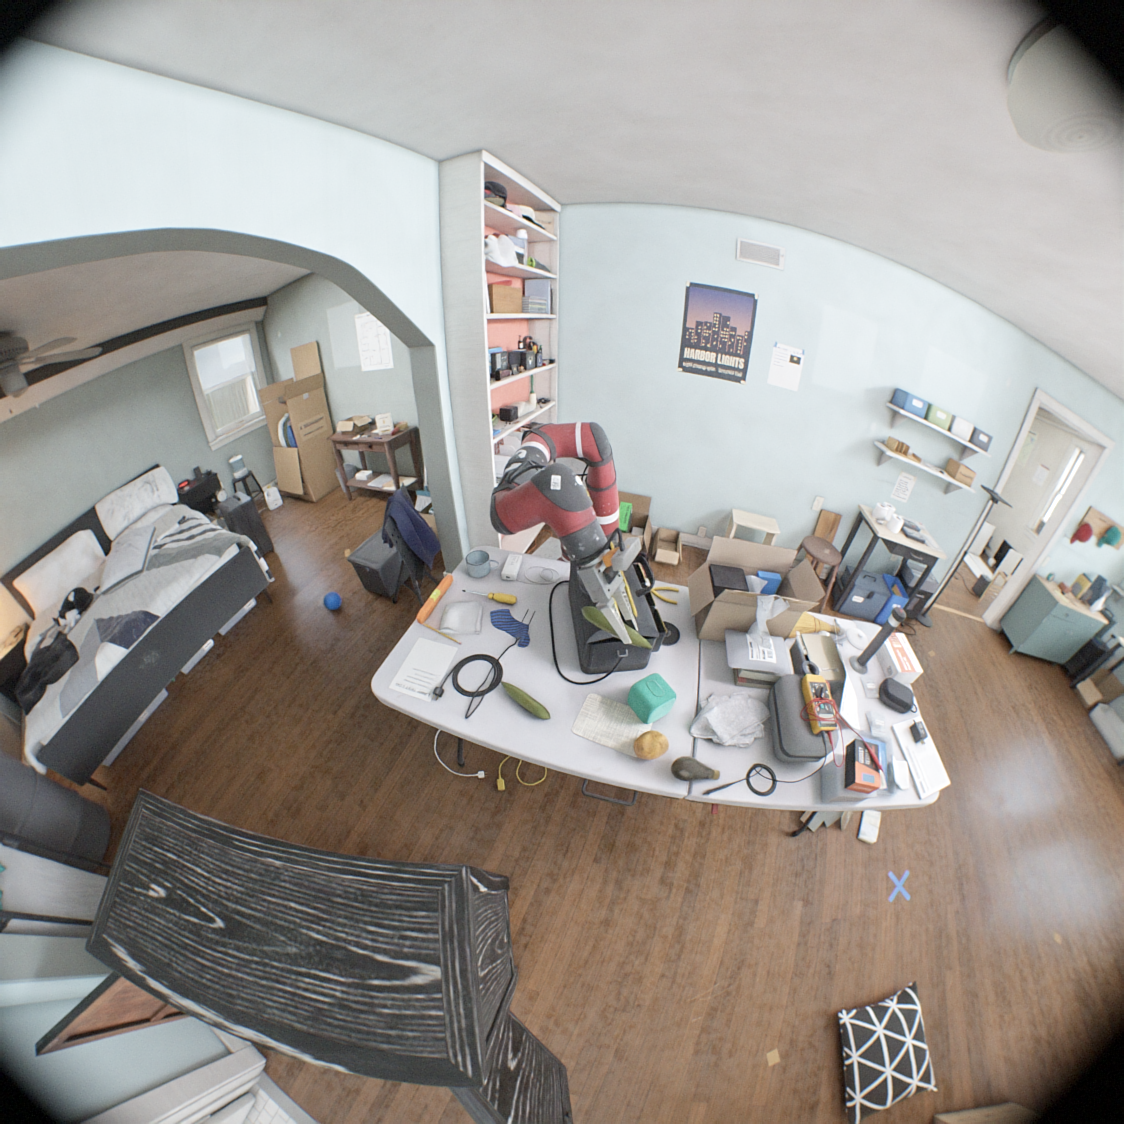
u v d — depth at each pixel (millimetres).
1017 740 852
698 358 1904
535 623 1118
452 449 1762
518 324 2001
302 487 3294
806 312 1434
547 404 2331
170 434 2203
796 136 409
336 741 1420
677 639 1047
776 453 2049
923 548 1489
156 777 962
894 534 1596
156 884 248
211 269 1154
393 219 861
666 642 1040
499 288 1369
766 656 867
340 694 1636
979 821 649
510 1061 266
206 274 1186
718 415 2074
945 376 1143
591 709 875
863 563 1798
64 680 706
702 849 1056
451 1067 161
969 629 1737
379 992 253
